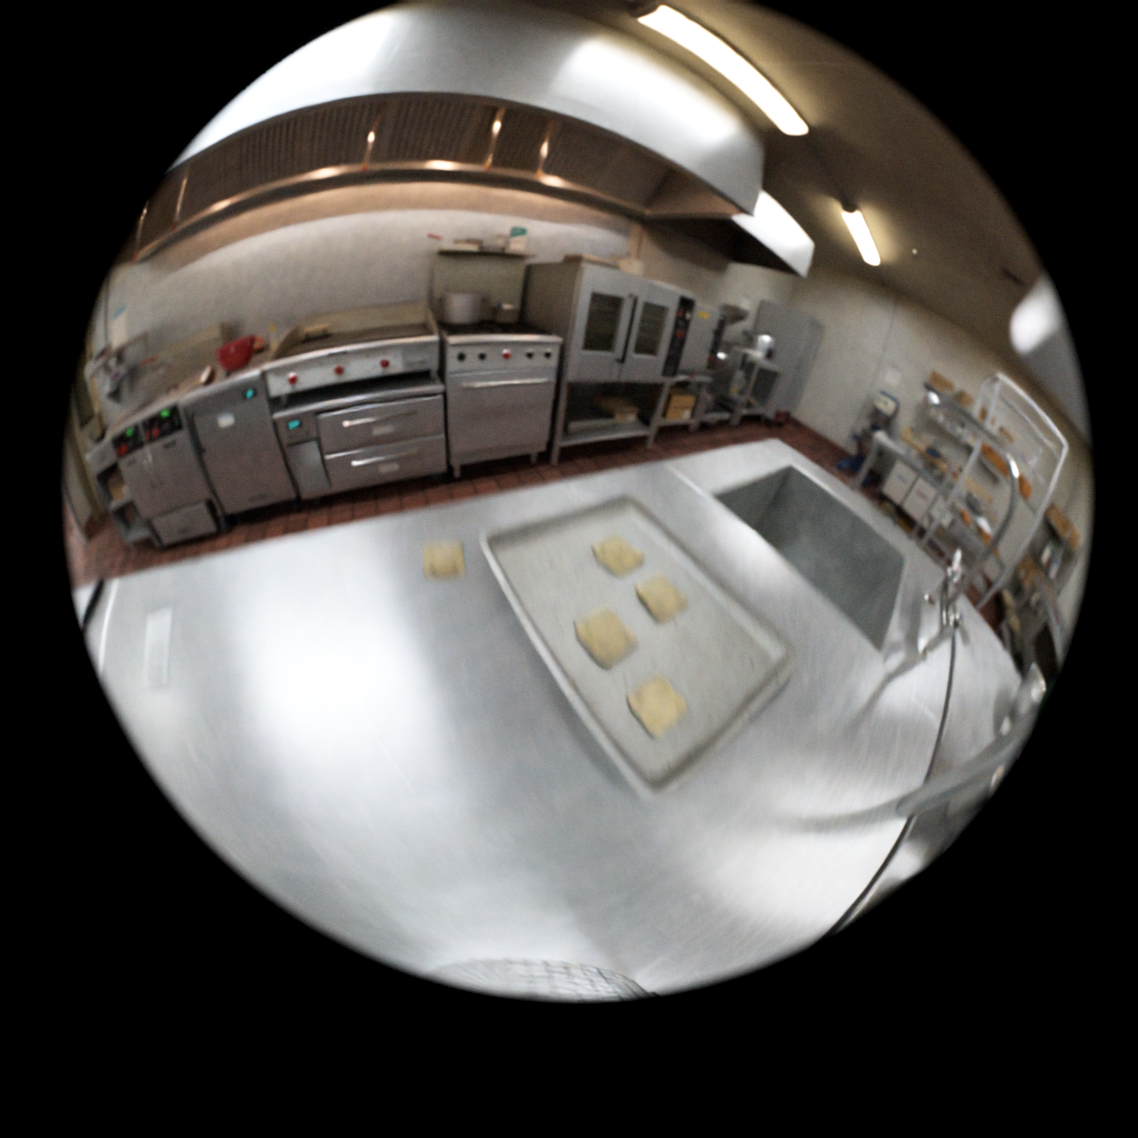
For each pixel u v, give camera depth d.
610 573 0.374
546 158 1.392
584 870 0.110
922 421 0.314
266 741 0.116
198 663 0.123
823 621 0.334
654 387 2.893
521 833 0.135
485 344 1.486
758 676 0.269
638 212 2.017
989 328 0.925
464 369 1.506
